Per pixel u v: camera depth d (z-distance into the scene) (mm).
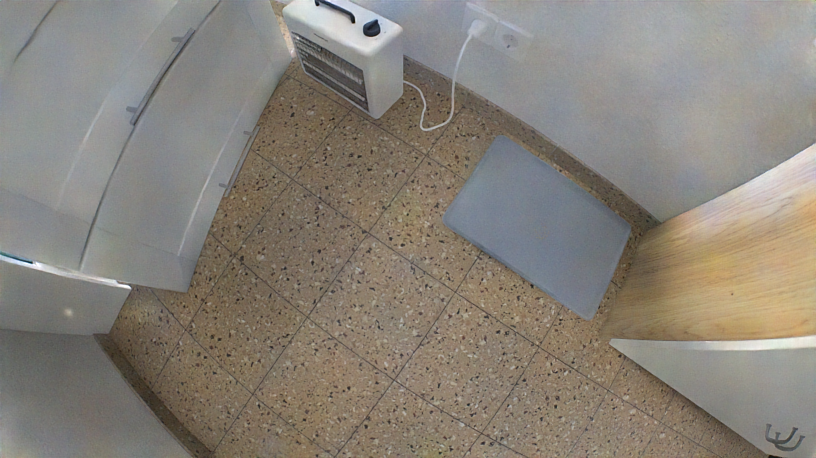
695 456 627
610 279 770
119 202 485
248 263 799
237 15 636
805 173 273
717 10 279
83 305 601
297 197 845
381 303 778
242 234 819
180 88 561
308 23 675
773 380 272
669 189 651
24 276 392
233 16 624
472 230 821
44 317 472
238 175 862
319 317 767
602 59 520
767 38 237
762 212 370
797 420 261
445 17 676
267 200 843
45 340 465
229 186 805
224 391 710
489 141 891
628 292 734
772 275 297
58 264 355
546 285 785
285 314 768
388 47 675
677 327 480
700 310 440
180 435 627
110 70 378
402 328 763
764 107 320
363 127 899
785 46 217
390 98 859
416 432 696
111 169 446
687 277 528
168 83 522
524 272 794
